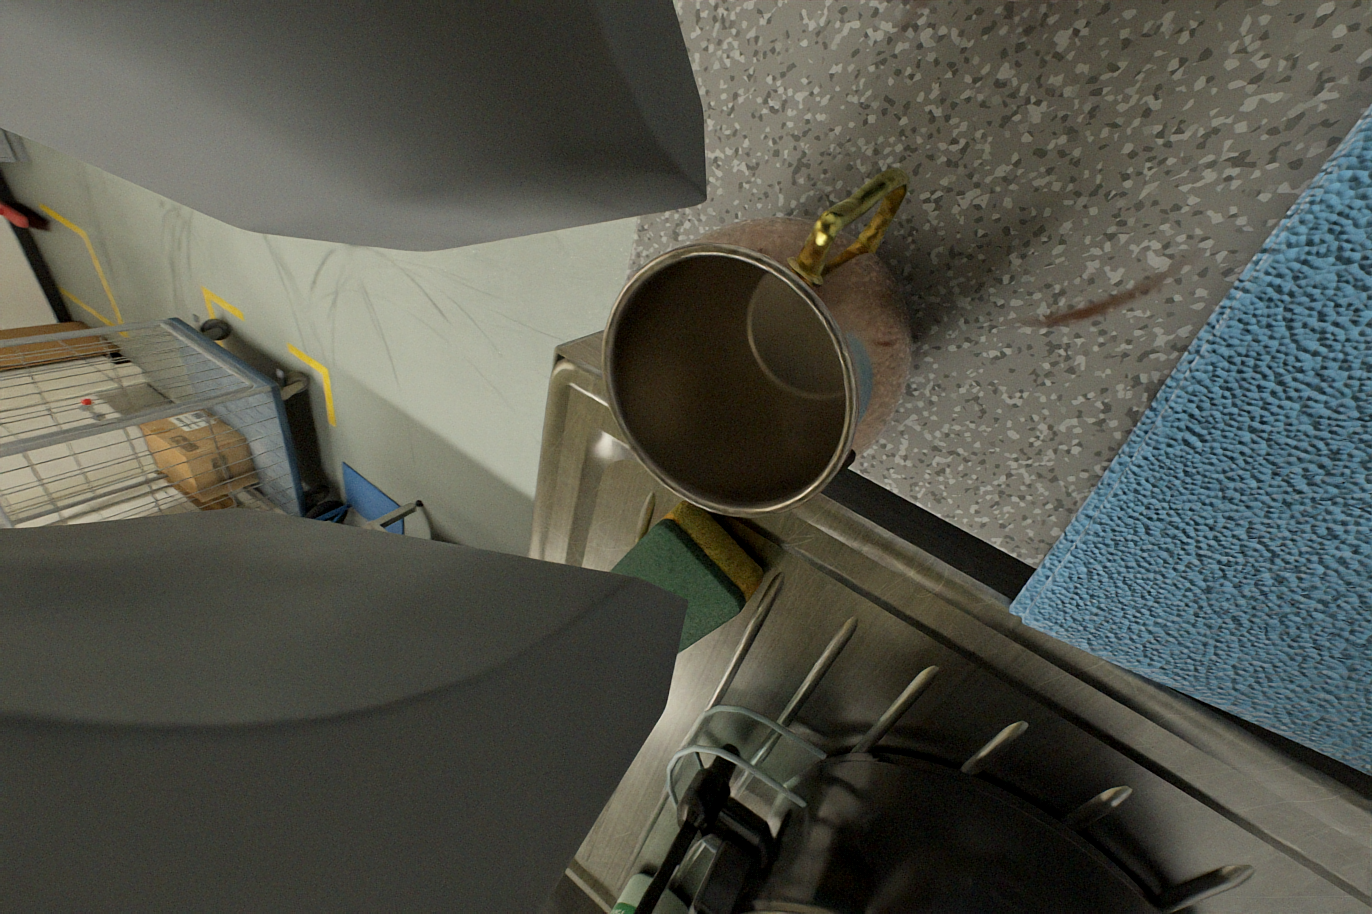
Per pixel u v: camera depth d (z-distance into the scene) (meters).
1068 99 0.166
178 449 2.384
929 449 0.229
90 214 2.773
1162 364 0.180
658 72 0.053
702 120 0.070
